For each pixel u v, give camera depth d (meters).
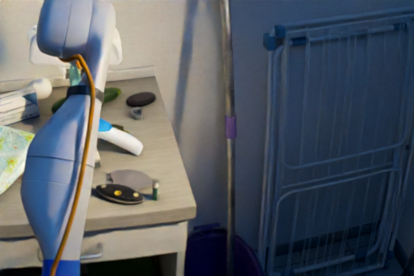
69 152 0.691
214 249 1.766
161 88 1.573
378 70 1.583
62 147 0.693
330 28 1.517
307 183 1.630
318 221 1.835
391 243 1.689
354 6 1.492
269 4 1.481
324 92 1.604
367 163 1.736
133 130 1.324
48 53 0.788
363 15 1.472
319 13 1.497
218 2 1.474
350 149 1.703
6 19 1.475
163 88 1.573
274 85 1.539
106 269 1.515
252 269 1.620
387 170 1.583
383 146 1.710
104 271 1.509
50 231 0.650
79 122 0.711
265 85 1.583
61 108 0.741
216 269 1.796
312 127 1.655
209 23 1.497
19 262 1.133
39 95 1.468
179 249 1.133
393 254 1.693
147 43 1.515
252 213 1.792
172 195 1.102
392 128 1.548
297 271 1.719
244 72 1.563
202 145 1.660
